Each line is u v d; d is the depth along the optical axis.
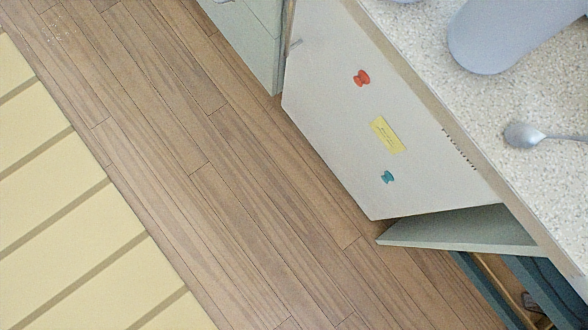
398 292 1.314
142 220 1.295
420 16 0.473
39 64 1.354
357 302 1.300
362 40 0.620
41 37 1.370
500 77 0.468
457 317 1.314
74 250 1.260
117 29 1.394
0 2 1.380
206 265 1.286
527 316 1.205
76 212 1.278
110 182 1.299
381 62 0.614
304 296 1.291
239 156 1.351
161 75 1.378
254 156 1.354
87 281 1.248
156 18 1.410
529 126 0.454
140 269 1.261
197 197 1.319
